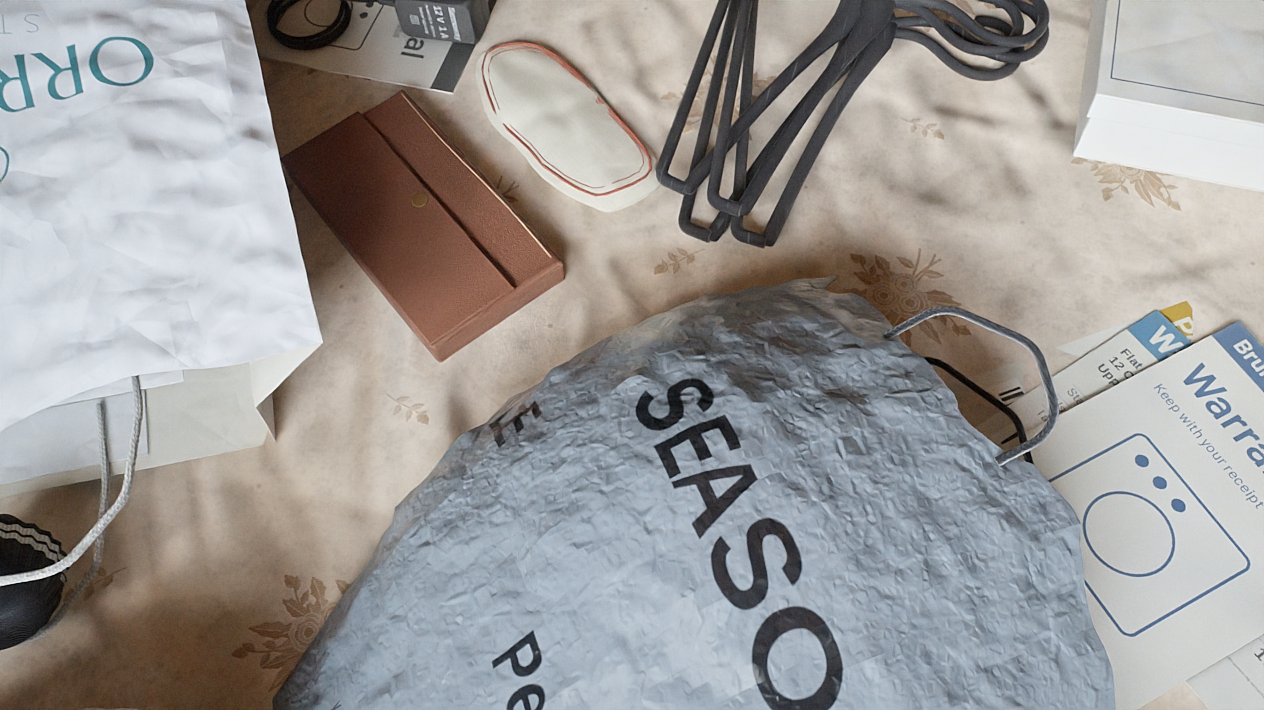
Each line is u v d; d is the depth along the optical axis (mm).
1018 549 483
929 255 679
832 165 717
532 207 712
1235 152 671
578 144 721
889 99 744
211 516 613
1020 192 700
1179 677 542
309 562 597
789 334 535
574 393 529
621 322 665
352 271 693
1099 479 595
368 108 762
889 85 750
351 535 604
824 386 506
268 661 571
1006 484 496
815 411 493
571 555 468
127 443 626
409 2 758
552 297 676
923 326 653
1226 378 622
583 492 477
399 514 557
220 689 565
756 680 447
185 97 600
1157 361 633
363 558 597
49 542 575
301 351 568
